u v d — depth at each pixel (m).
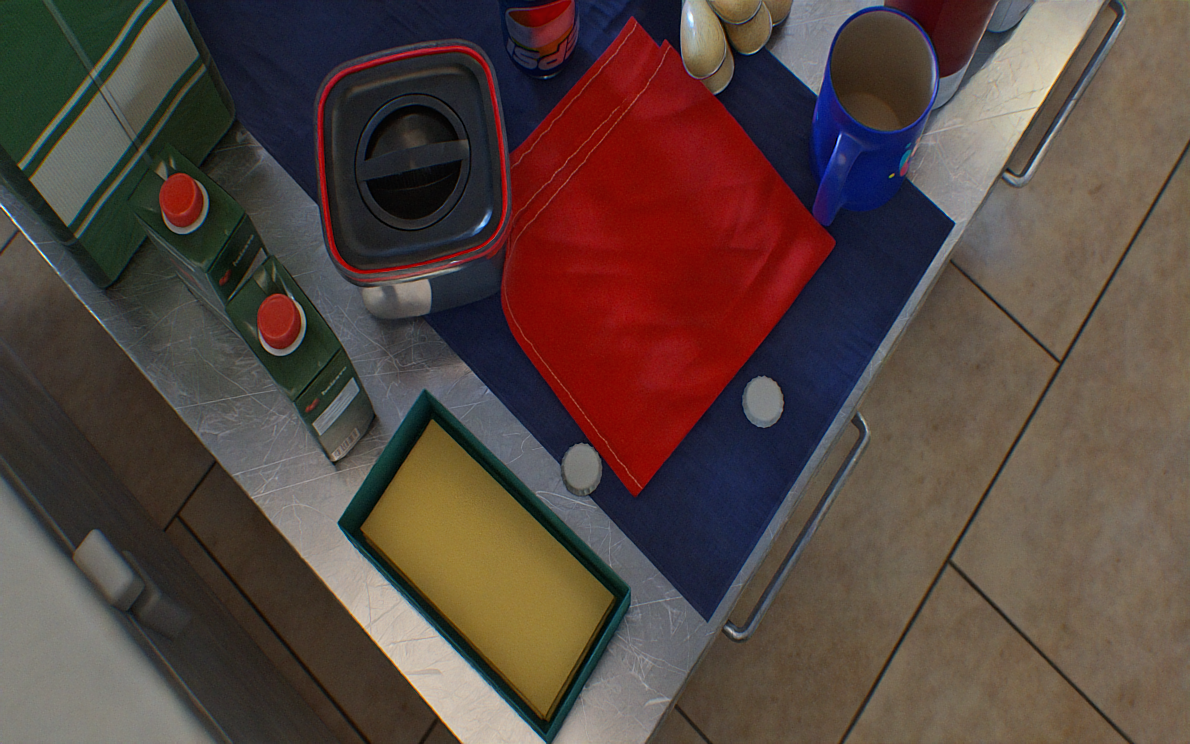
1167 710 1.718
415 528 0.861
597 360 0.905
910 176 0.945
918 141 0.885
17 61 0.739
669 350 0.906
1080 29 0.975
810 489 1.808
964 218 0.935
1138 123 1.953
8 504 0.944
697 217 0.933
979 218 1.916
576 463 0.883
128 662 0.910
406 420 0.861
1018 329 1.867
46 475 1.165
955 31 0.862
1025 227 1.910
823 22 0.981
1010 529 1.788
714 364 0.902
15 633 0.916
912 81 0.903
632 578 0.868
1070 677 1.732
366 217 0.849
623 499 0.882
